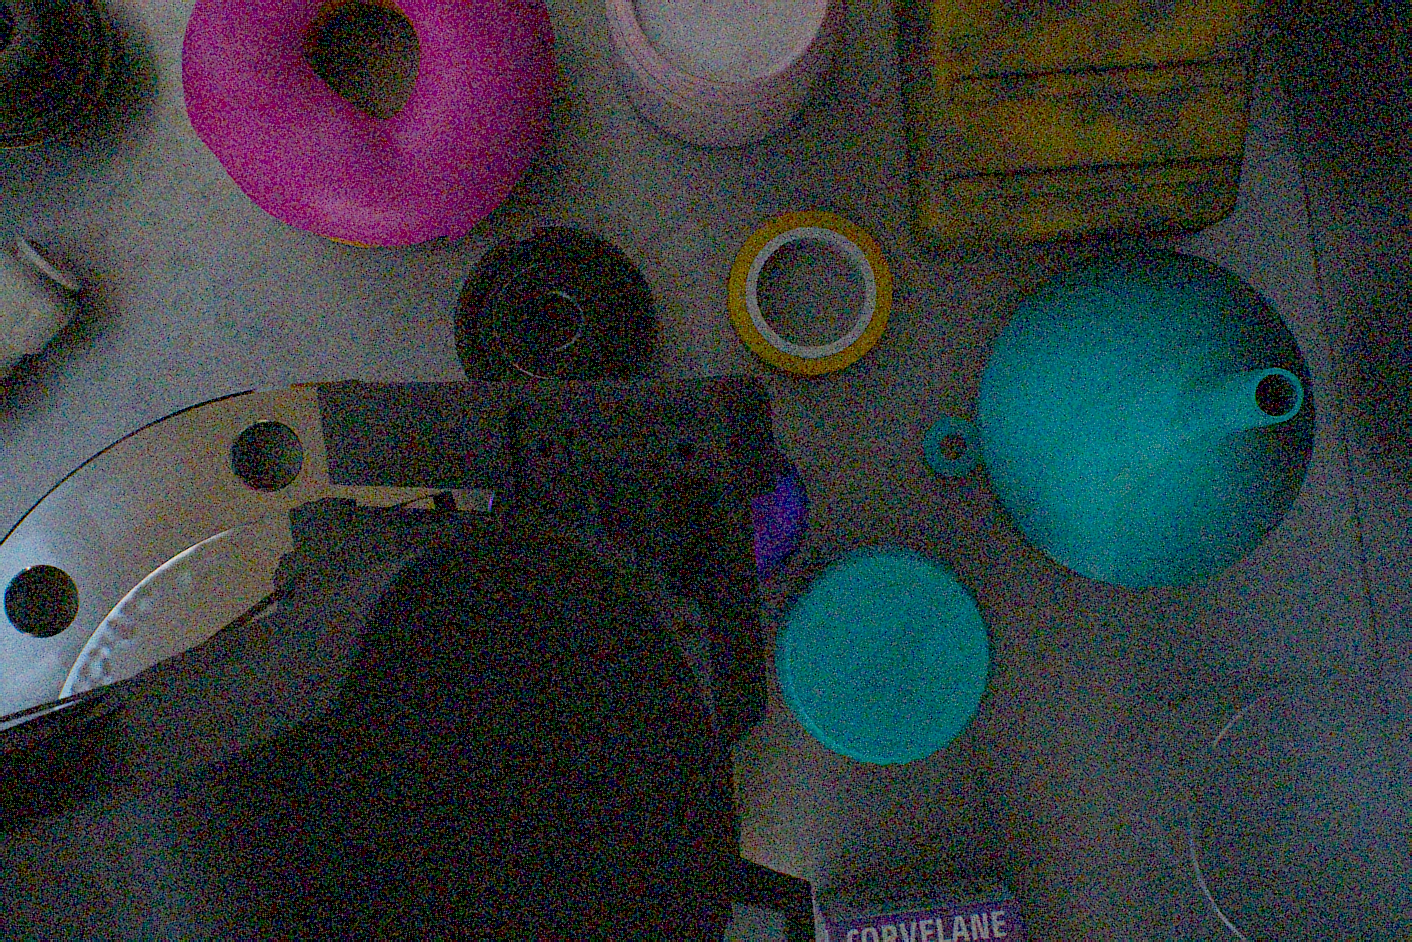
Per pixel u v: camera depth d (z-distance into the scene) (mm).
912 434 458
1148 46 410
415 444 302
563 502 279
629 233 456
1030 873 458
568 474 275
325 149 414
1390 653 455
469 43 418
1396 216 414
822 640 425
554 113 456
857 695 425
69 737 166
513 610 162
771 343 445
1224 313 434
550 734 160
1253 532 446
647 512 253
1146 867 458
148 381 449
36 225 449
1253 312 443
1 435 447
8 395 447
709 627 252
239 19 418
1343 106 435
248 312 451
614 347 439
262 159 417
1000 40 406
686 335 456
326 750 138
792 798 455
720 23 413
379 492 430
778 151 459
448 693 151
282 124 416
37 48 418
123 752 164
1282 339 447
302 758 135
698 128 437
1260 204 465
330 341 452
